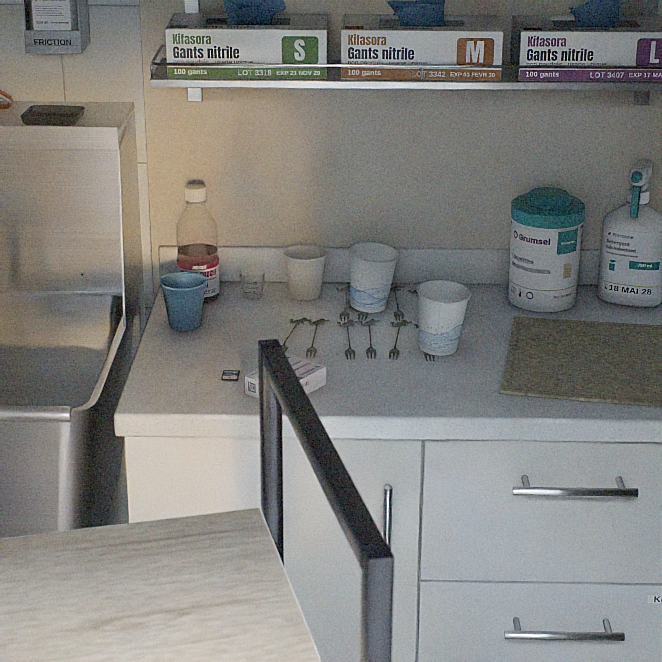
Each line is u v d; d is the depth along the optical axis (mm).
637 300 2323
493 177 2362
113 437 2260
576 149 2341
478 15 2239
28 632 964
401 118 2327
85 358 2405
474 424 1967
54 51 2205
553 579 2083
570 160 2349
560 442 1998
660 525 2045
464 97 2312
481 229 2397
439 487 2028
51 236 2348
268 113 2327
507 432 1971
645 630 2113
